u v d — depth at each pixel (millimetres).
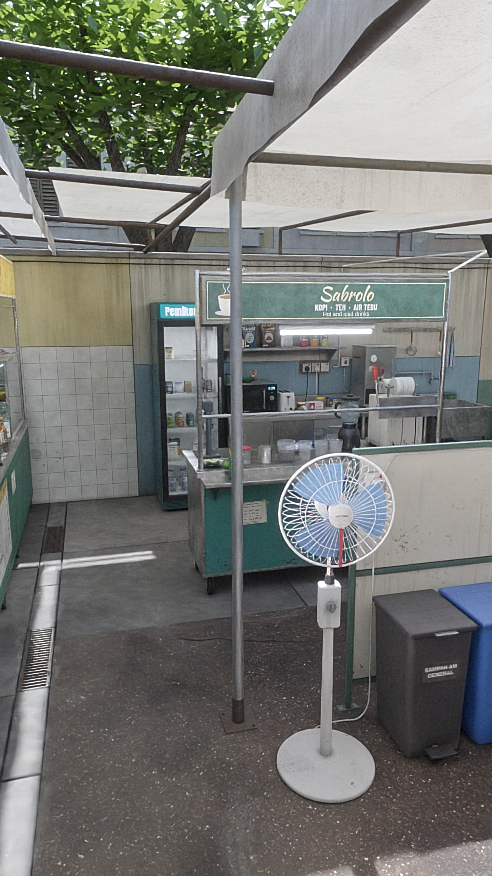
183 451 4344
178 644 3467
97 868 2109
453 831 2253
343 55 1195
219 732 2755
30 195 2934
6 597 4045
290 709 2910
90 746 2675
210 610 3853
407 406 4083
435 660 2503
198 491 3942
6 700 2992
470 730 2701
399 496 2760
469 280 6657
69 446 5935
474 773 2525
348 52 1302
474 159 2631
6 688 3084
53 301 5643
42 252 5522
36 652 3420
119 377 5925
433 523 2833
